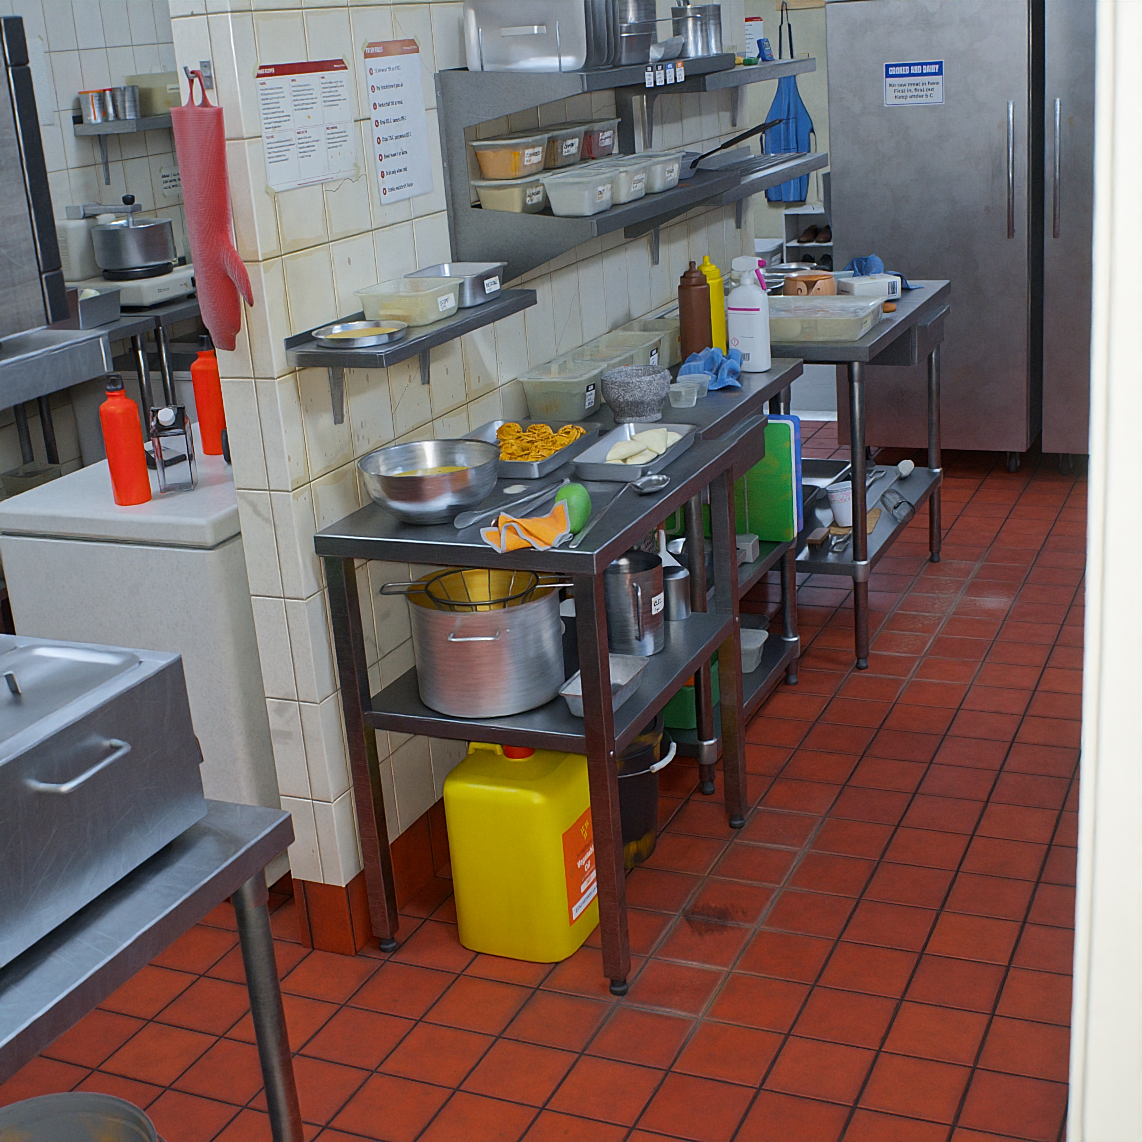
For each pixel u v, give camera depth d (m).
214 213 2.683
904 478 5.000
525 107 3.213
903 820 3.549
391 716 3.047
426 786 3.414
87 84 5.853
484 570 3.186
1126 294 0.588
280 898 3.430
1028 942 3.052
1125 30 0.560
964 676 4.275
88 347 1.511
